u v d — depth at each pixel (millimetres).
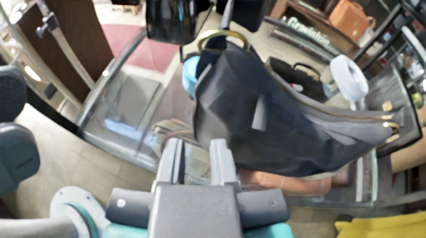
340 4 935
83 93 777
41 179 613
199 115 160
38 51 356
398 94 296
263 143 142
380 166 404
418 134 184
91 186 709
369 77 1506
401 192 903
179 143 116
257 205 68
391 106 330
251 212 65
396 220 260
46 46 392
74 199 609
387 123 89
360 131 106
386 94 362
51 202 573
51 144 743
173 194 51
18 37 204
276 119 117
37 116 789
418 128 186
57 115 175
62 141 774
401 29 207
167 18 273
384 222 337
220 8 423
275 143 140
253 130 138
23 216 405
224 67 91
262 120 94
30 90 110
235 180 89
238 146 165
